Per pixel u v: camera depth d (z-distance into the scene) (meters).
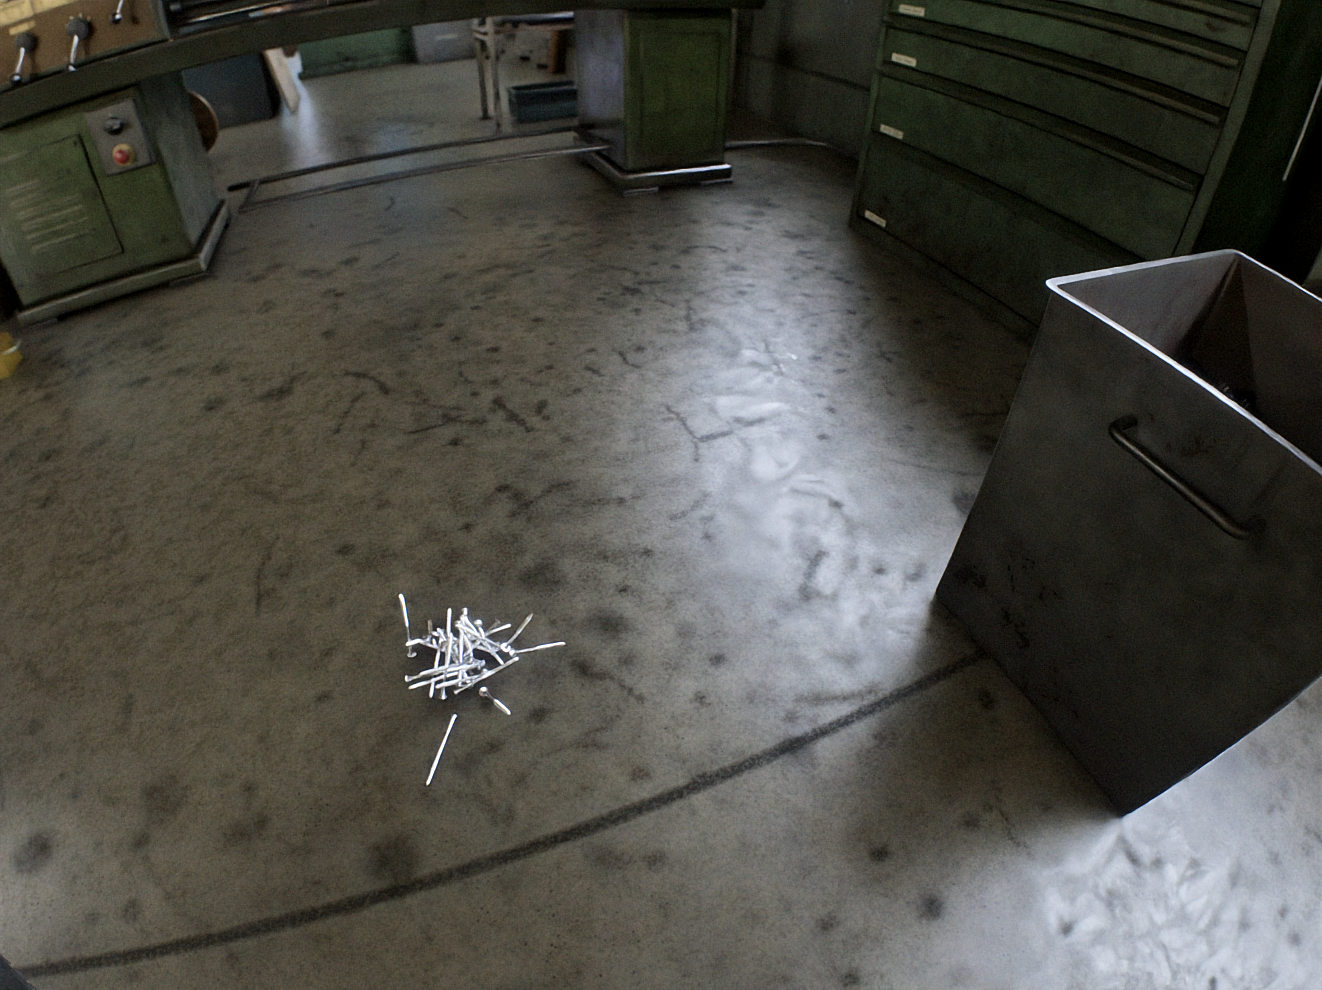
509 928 0.555
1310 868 0.526
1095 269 1.150
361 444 1.082
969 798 0.645
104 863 0.552
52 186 1.295
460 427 1.116
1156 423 0.486
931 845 0.610
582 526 0.947
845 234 1.797
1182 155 0.902
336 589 0.853
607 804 0.651
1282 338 0.660
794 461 1.056
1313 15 0.677
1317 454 0.649
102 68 1.123
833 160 2.394
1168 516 0.497
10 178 1.225
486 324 1.382
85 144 1.283
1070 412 0.570
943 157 1.430
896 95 1.497
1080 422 0.562
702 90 1.871
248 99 3.238
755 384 1.217
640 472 1.033
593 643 0.801
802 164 2.329
